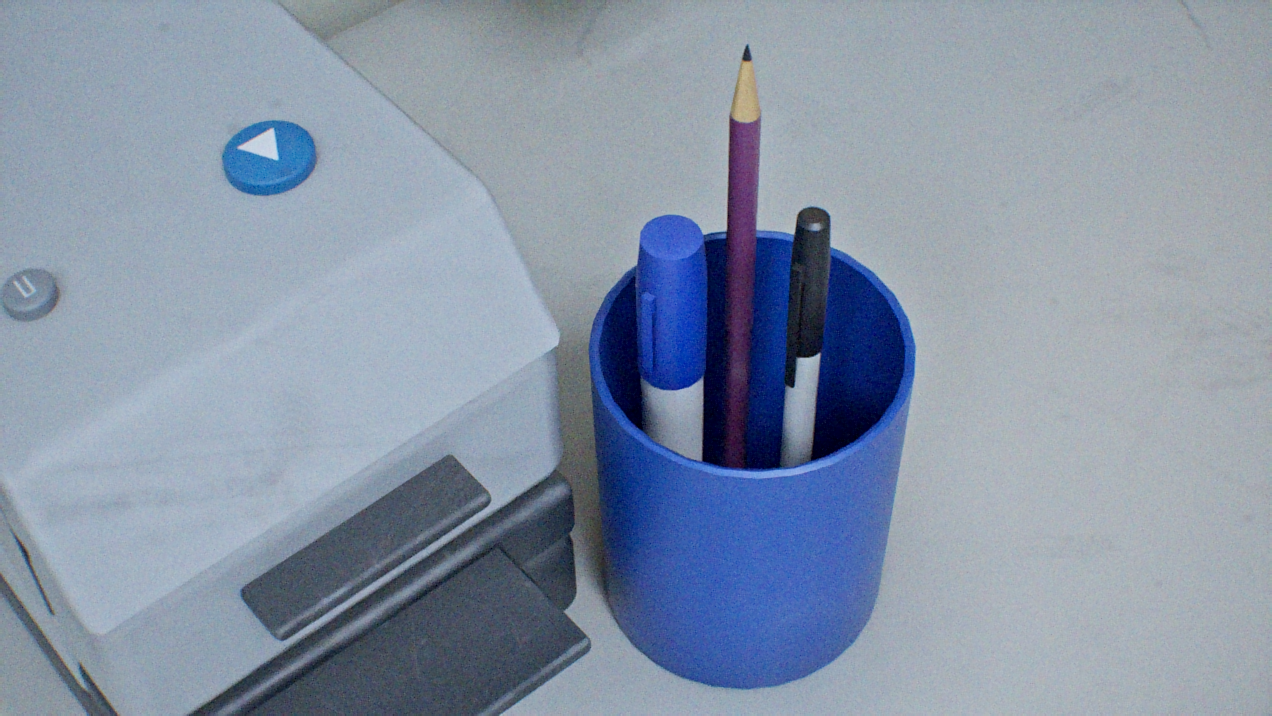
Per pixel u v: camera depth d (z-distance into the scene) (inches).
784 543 18.11
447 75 26.88
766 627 19.25
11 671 20.56
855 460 17.54
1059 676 20.31
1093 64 26.83
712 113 26.24
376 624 18.21
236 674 17.10
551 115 26.27
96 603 15.39
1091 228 24.69
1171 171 25.38
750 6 27.75
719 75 26.75
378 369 16.54
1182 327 23.54
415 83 26.78
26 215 16.88
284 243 16.55
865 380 19.81
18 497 15.03
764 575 18.50
